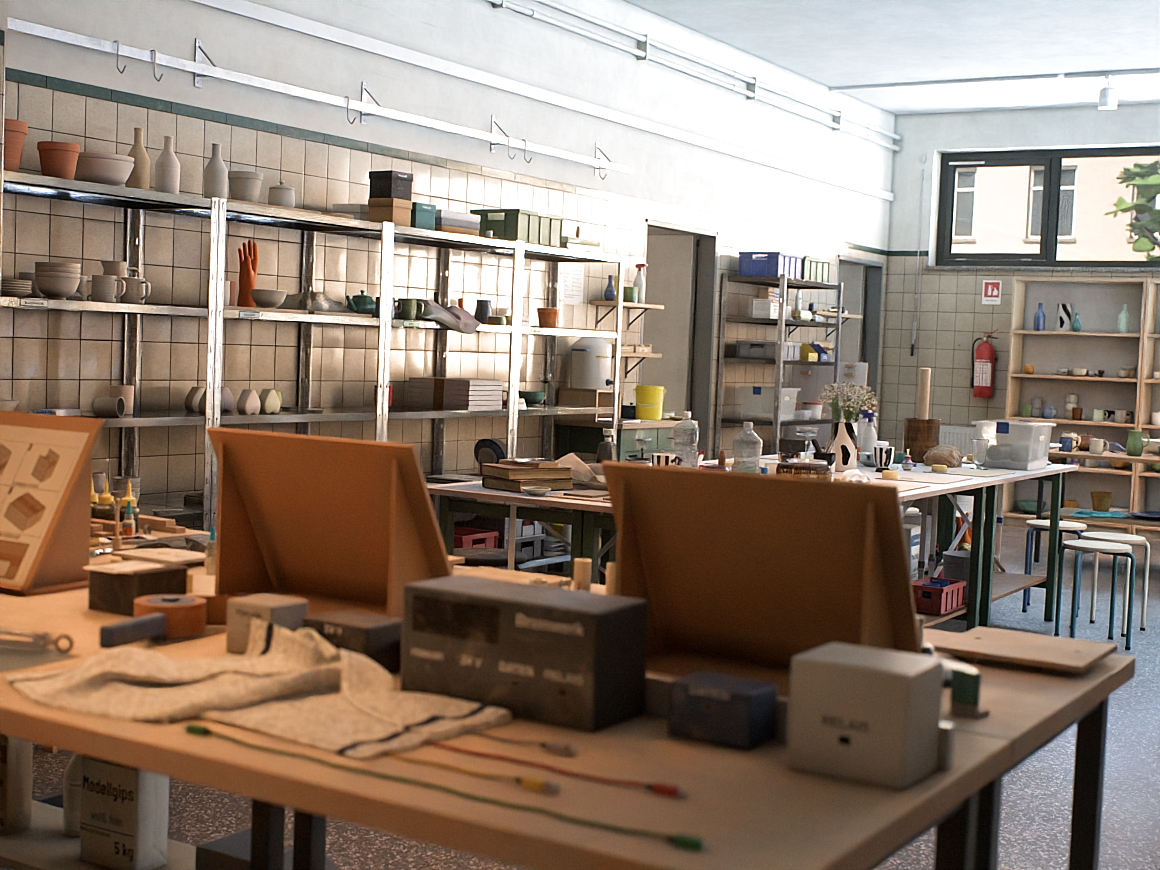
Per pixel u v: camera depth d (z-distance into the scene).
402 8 7.335
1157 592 8.879
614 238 9.132
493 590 2.008
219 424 5.856
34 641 2.212
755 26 9.599
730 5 9.047
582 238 8.092
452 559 3.181
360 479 2.545
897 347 12.897
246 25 6.475
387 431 7.445
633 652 1.957
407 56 7.350
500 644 1.953
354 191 7.127
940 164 12.831
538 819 1.536
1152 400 11.820
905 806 1.632
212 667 2.069
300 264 6.850
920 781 1.731
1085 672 2.389
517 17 8.143
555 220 7.852
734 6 9.069
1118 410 11.813
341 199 7.054
